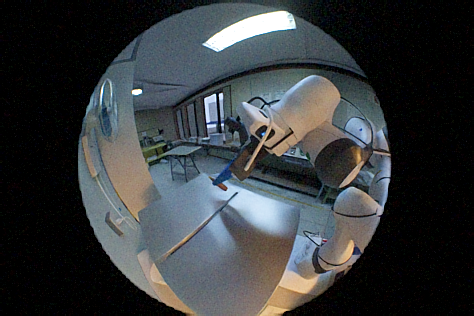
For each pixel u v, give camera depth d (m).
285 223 0.189
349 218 0.093
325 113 0.102
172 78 1.846
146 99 2.601
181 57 1.111
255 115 0.112
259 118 0.110
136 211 0.540
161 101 3.460
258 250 0.142
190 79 2.182
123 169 0.447
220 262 0.123
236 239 0.169
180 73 1.718
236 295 0.062
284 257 0.117
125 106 0.360
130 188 0.504
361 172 0.886
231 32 0.599
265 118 0.123
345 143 0.083
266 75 1.683
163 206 0.246
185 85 2.520
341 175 0.088
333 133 0.107
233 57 1.380
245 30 0.544
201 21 0.364
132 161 0.509
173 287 0.057
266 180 2.045
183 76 1.912
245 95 2.204
